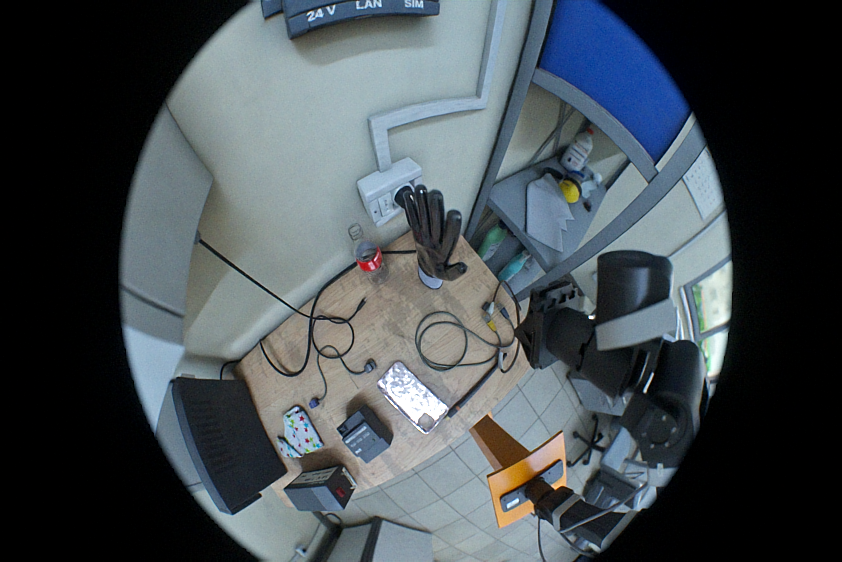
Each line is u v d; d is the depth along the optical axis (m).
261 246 0.205
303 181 0.191
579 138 0.475
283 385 0.305
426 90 0.186
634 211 0.156
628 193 0.547
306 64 0.078
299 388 0.309
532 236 0.462
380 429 0.264
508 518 0.182
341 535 0.414
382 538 0.417
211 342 0.196
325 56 0.082
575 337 0.127
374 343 0.359
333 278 0.403
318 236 0.286
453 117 0.255
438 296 0.399
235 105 0.055
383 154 0.231
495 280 0.416
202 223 0.098
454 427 0.299
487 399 0.321
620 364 0.072
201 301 0.142
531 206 0.498
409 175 0.262
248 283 0.223
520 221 0.485
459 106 0.224
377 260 0.320
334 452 0.261
